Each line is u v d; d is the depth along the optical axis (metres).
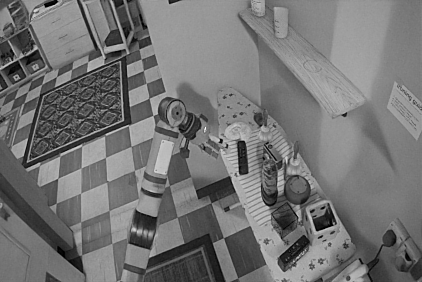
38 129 3.241
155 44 1.350
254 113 1.468
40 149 2.980
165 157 0.755
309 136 1.277
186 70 1.507
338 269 1.322
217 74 1.594
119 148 2.761
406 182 0.697
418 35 0.520
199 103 1.677
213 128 1.842
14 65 4.228
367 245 0.992
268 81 1.586
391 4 0.570
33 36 3.818
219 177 2.183
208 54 1.493
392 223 0.763
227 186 2.273
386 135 0.742
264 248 1.010
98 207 2.340
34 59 4.293
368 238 0.974
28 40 4.097
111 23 4.139
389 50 0.632
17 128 3.372
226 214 2.120
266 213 1.099
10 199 1.569
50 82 3.974
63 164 2.755
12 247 1.219
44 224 1.822
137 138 2.808
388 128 0.725
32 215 1.726
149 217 0.742
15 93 4.051
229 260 1.886
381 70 0.686
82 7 3.959
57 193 2.513
